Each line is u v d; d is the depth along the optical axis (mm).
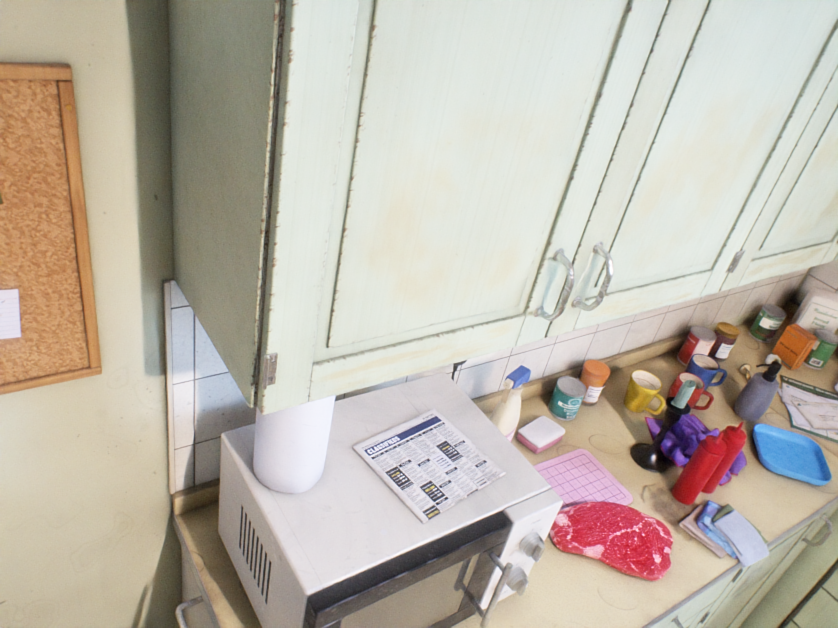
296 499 1006
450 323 888
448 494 1064
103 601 1316
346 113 621
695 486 1500
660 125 887
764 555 1460
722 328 2036
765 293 2253
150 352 1040
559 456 1585
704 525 1474
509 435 1491
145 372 1057
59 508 1120
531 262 902
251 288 713
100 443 1089
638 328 1889
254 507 1007
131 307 977
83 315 933
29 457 1029
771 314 2174
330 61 576
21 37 718
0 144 757
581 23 709
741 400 1833
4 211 799
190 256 886
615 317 1114
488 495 1085
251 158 646
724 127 970
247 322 744
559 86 744
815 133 1127
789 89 1007
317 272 704
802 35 945
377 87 618
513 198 808
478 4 626
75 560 1209
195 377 1110
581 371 1819
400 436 1152
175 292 996
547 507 1091
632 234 999
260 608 1083
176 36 767
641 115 848
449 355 919
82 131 804
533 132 763
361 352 820
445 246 791
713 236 1143
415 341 861
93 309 930
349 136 637
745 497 1593
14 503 1063
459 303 868
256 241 676
